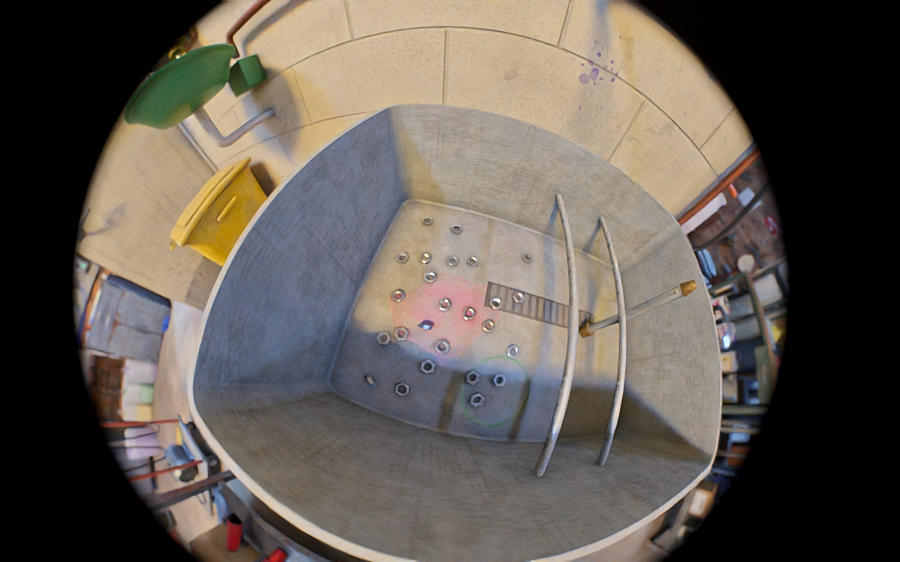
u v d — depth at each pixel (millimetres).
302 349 243
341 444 153
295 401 199
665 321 205
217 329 98
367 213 343
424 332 365
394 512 73
